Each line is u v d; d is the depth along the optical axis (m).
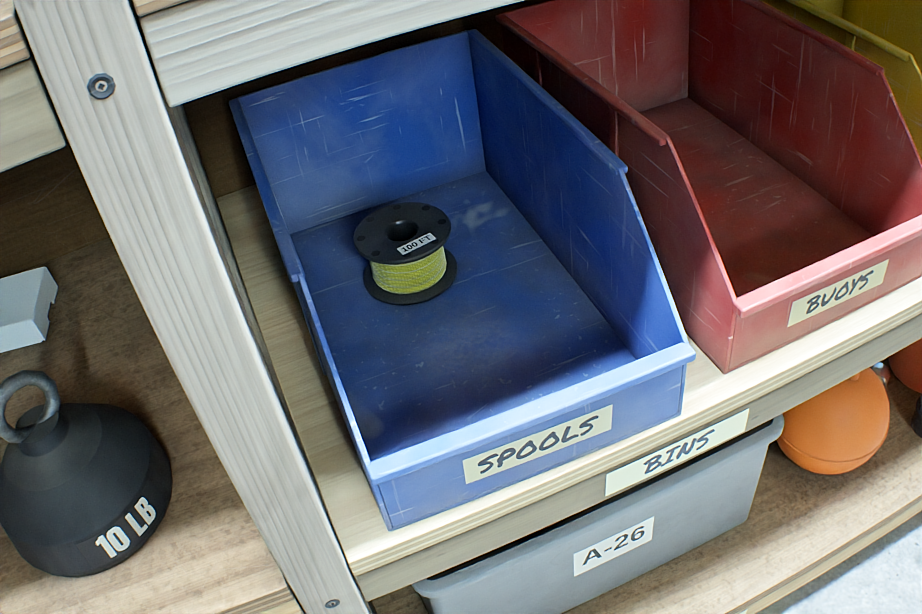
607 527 0.775
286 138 0.698
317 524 0.466
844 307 0.589
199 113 0.770
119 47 0.269
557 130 0.587
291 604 0.509
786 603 0.964
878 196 0.631
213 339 0.361
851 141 0.639
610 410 0.518
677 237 0.569
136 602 0.494
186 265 0.333
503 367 0.603
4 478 0.500
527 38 0.671
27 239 0.771
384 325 0.652
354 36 0.305
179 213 0.318
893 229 0.559
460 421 0.571
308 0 0.289
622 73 0.803
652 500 0.756
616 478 0.562
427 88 0.716
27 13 0.248
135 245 0.318
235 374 0.378
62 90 0.270
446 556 0.541
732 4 0.718
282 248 0.497
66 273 0.772
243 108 0.666
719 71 0.781
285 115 0.684
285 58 0.299
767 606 0.966
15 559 0.526
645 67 0.809
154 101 0.287
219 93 0.766
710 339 0.574
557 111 0.575
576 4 0.736
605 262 0.587
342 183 0.745
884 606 0.932
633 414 0.531
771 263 0.647
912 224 0.561
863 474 0.927
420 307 0.662
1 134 0.271
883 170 0.614
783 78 0.692
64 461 0.494
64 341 0.695
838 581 0.971
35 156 0.282
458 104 0.737
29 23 0.251
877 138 0.607
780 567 0.859
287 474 0.431
